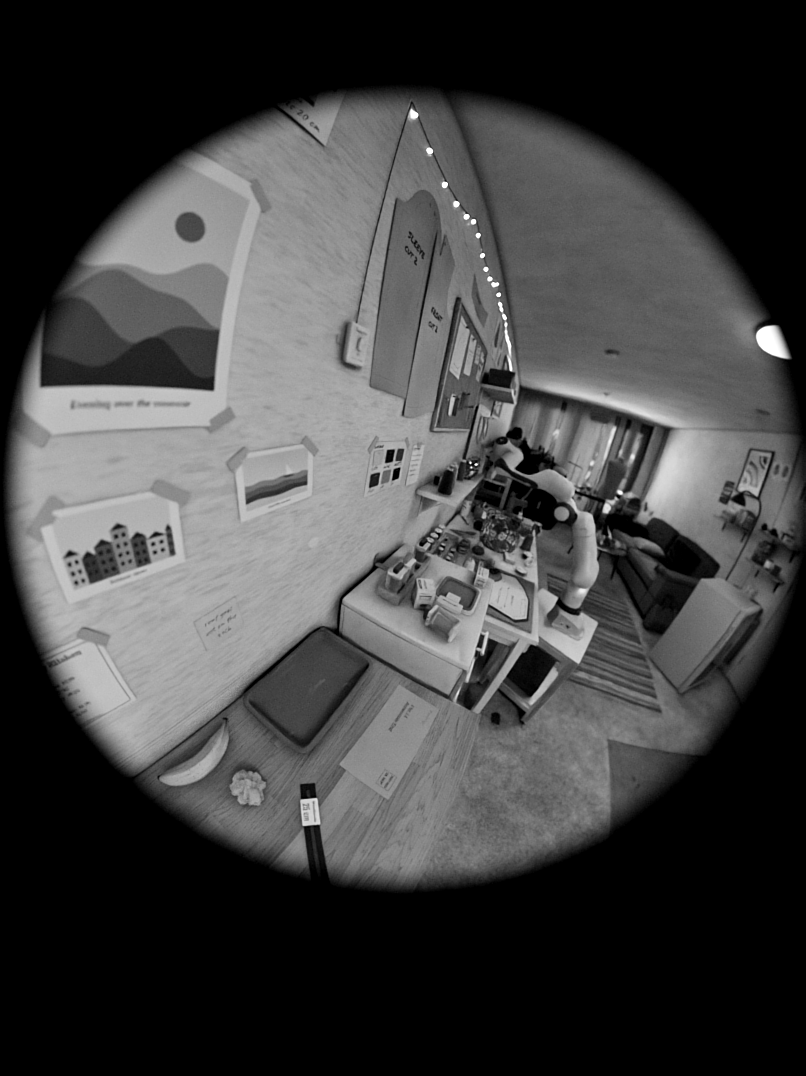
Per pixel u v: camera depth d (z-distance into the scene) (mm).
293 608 515
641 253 665
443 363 855
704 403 1881
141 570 222
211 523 301
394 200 368
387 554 937
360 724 425
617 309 1166
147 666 234
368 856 200
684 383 1705
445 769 359
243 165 154
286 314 301
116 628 196
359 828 242
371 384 527
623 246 681
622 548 2853
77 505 151
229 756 296
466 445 1619
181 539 264
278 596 461
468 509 1995
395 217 388
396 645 617
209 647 330
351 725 419
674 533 2670
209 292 205
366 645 671
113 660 190
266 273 251
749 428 1743
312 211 257
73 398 129
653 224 494
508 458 1280
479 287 951
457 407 1128
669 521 3233
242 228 198
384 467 702
